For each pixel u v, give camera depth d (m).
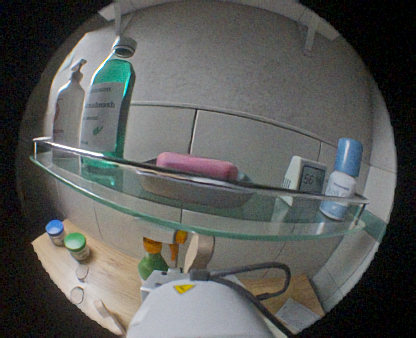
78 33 0.167
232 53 0.194
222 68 0.203
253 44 0.184
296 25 0.150
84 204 0.281
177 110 0.216
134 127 0.227
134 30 0.185
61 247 0.191
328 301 0.145
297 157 0.142
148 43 0.196
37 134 0.260
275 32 0.168
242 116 0.210
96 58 0.203
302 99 0.200
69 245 0.186
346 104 0.183
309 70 0.182
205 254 0.121
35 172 0.307
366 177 0.201
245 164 0.226
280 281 0.265
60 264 0.140
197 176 0.088
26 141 0.286
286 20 0.150
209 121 0.216
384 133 0.129
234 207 0.113
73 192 0.279
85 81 0.219
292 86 0.197
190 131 0.222
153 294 0.050
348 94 0.175
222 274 0.065
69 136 0.151
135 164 0.089
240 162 0.226
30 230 0.439
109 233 0.291
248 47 0.187
